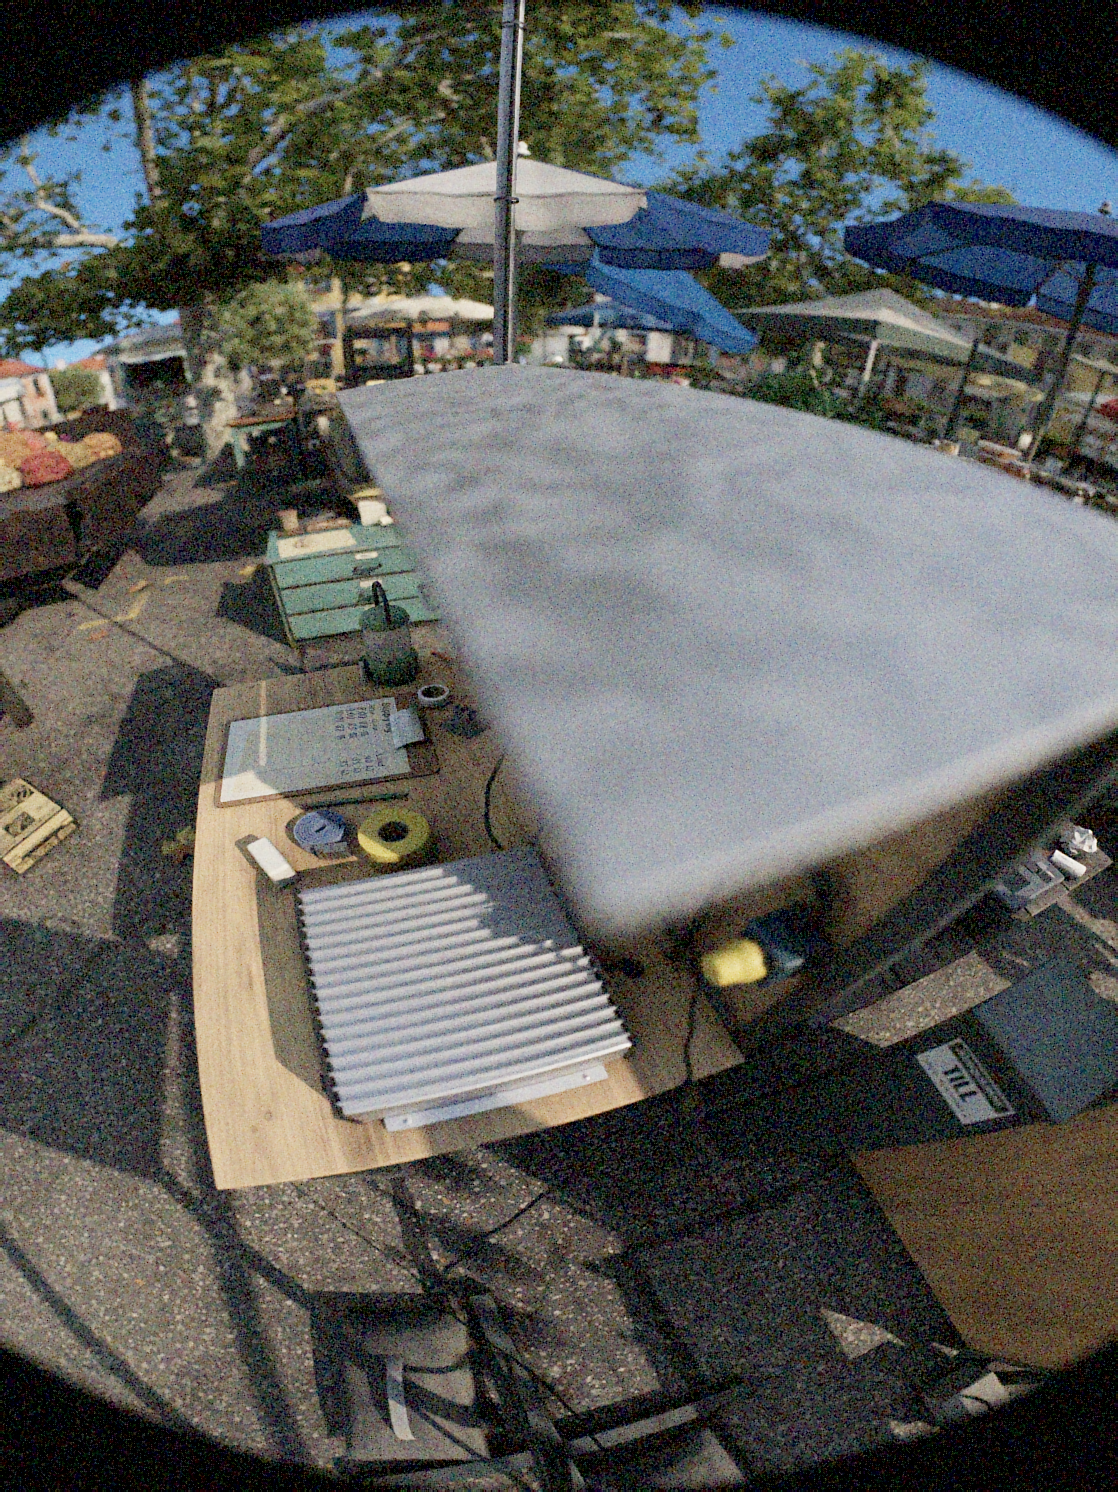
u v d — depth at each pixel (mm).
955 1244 580
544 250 2129
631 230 1806
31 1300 520
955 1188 599
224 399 5649
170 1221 749
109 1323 533
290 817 743
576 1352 621
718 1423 481
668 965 597
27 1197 705
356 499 2855
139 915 1337
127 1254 668
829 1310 659
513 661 111
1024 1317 413
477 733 889
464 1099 457
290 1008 533
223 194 2231
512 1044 454
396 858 652
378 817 693
